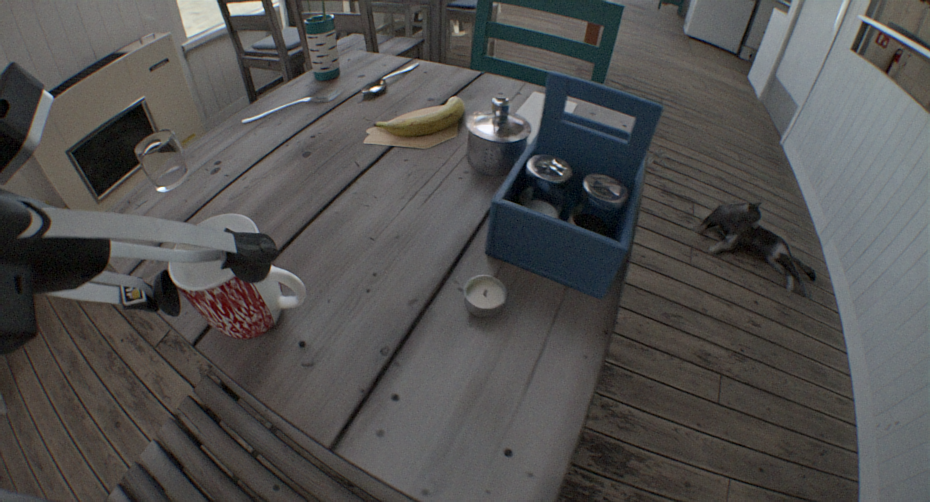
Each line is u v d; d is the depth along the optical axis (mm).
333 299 357
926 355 662
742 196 1761
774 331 1198
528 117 594
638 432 981
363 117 586
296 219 427
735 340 1178
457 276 379
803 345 1149
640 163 351
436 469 259
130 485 438
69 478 729
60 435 811
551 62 2791
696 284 1347
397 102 622
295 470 503
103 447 827
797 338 1172
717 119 2392
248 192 460
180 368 1048
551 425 283
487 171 482
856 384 985
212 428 529
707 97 2673
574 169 395
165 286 268
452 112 543
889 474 637
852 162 1352
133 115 1413
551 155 397
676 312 1260
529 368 316
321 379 303
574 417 287
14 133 93
